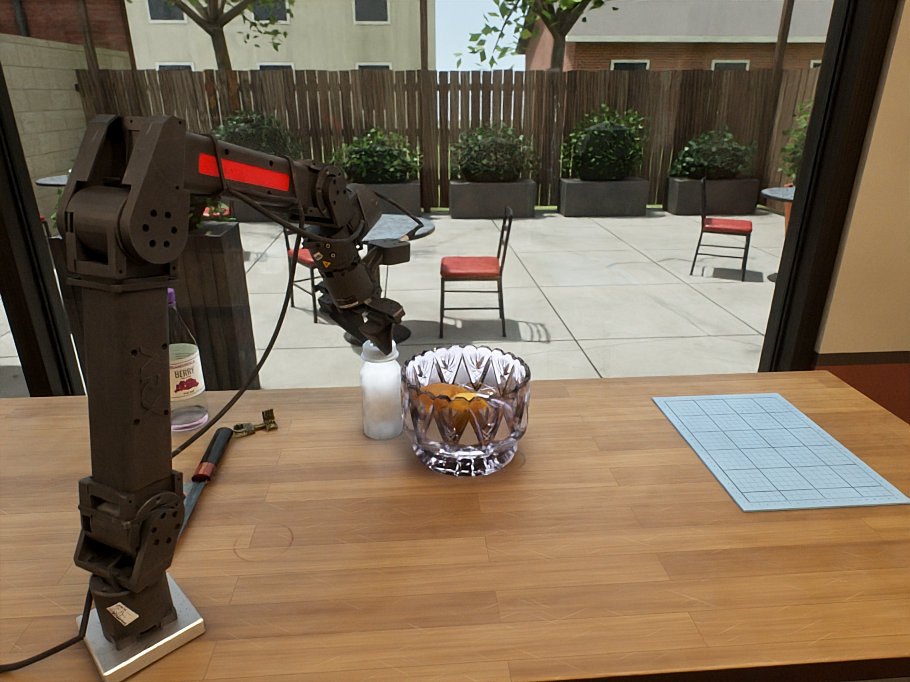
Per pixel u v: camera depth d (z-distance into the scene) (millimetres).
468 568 663
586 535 712
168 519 544
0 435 923
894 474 824
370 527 726
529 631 585
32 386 1223
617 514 747
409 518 741
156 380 524
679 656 559
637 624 593
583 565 667
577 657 558
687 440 900
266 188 611
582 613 605
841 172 1179
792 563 669
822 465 839
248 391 1057
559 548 692
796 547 693
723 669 549
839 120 1161
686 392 1050
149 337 511
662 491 790
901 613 605
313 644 572
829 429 934
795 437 907
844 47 1136
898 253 1232
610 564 668
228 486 802
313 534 715
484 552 686
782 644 571
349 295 784
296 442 903
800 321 1295
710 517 742
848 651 564
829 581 644
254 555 682
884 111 1123
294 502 770
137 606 542
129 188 488
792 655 560
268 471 834
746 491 785
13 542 703
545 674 542
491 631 585
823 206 1213
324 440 908
